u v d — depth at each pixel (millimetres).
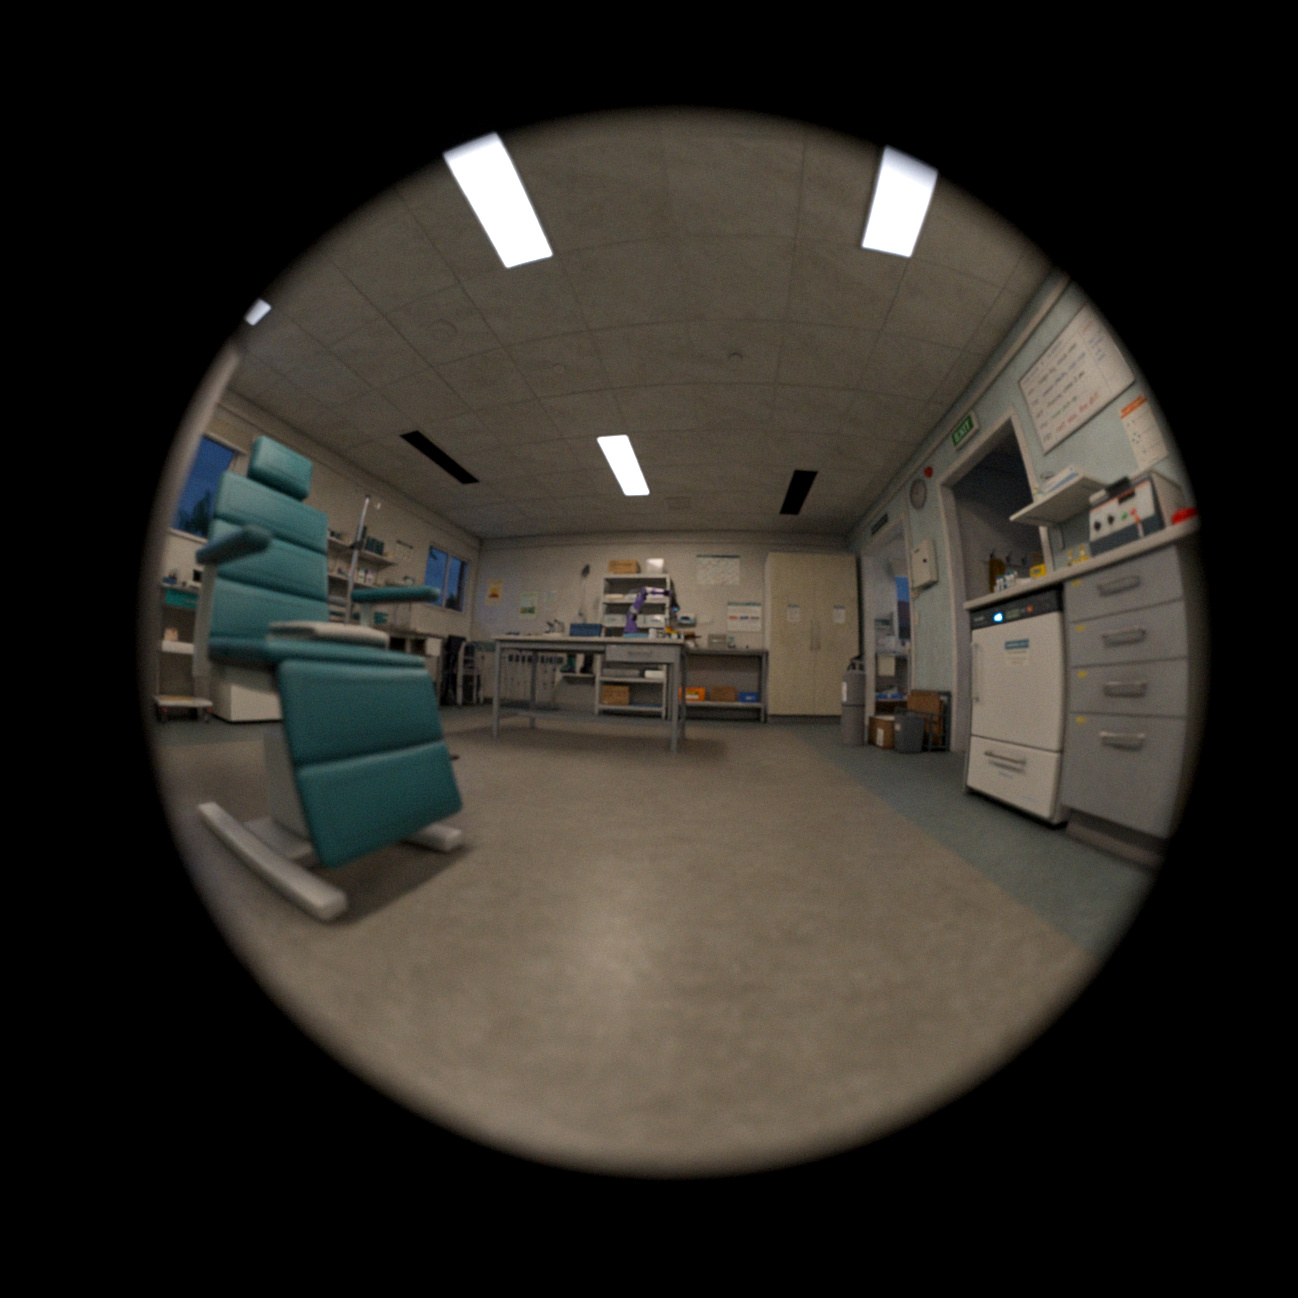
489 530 5495
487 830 1133
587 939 645
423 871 795
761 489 4136
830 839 1168
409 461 3328
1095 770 732
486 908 699
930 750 2538
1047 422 1335
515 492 4275
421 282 1355
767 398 2601
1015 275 974
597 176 921
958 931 565
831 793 1703
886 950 565
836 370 2193
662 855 1077
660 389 2570
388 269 1178
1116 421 849
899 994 434
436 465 3460
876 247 1170
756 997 487
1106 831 658
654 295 1702
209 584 533
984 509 2664
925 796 1530
